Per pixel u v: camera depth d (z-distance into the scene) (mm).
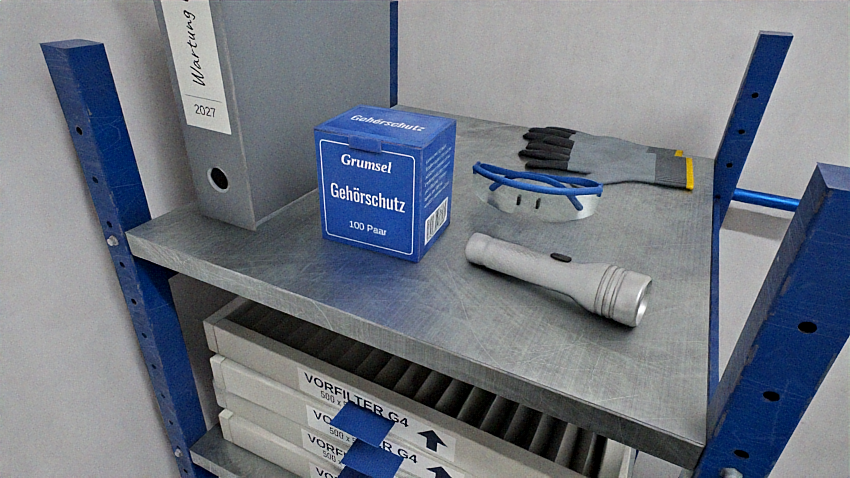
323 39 569
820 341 268
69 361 599
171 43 476
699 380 378
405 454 558
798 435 1011
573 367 384
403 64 1043
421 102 1062
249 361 631
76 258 575
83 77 461
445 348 397
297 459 655
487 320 428
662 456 348
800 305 265
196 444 710
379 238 504
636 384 372
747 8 758
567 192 561
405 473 575
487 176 595
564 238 553
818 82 759
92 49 462
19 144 498
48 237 543
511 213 600
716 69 807
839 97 756
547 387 368
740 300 946
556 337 413
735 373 305
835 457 998
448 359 401
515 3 896
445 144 496
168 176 653
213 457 694
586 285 423
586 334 417
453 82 1011
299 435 640
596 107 911
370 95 680
